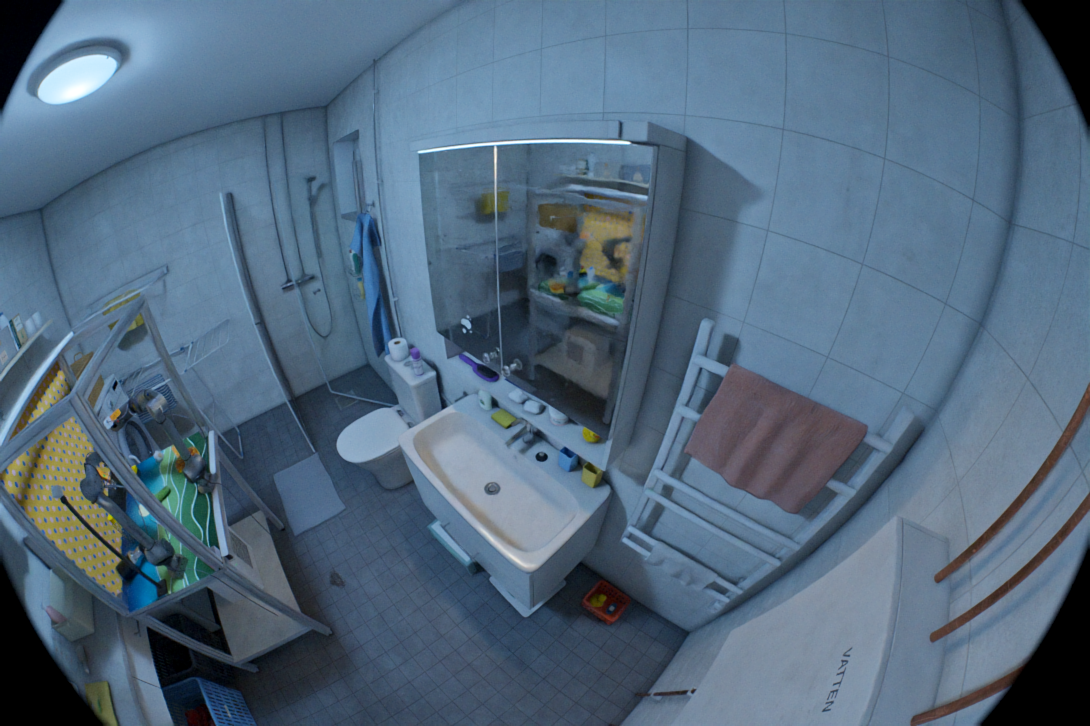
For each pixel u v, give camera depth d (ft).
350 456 5.265
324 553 4.708
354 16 2.214
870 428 1.504
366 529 5.380
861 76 0.858
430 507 4.797
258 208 6.028
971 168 0.550
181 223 4.482
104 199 2.400
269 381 7.724
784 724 0.419
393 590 4.385
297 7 1.580
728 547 2.735
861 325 1.432
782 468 1.747
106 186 2.331
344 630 3.496
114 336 1.399
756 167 1.592
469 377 4.116
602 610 4.309
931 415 1.120
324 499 5.770
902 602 0.434
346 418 8.051
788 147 1.397
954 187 0.696
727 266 1.986
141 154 2.879
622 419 2.695
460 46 2.707
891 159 0.960
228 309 6.218
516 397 3.682
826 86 1.050
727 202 1.819
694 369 2.187
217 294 5.855
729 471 2.073
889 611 0.441
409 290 5.625
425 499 4.777
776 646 0.995
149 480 2.262
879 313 1.321
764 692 0.727
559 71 2.180
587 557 4.905
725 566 2.837
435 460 4.407
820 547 1.911
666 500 2.766
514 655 3.616
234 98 3.248
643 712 2.356
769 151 1.491
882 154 0.991
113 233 2.918
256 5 1.203
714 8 1.220
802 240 1.564
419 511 5.936
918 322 1.123
